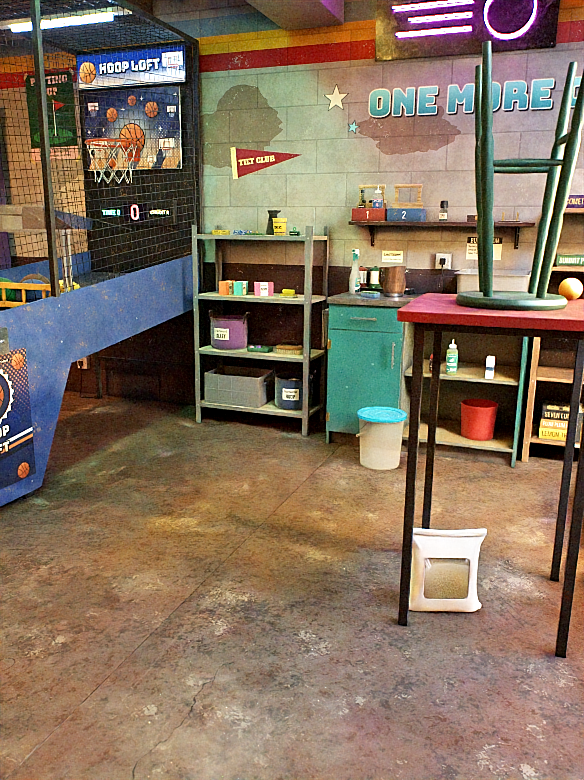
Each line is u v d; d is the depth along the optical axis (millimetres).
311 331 4461
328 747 1684
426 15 3776
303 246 4352
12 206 5131
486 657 2047
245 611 2279
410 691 1892
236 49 4230
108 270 4787
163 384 4983
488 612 2290
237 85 4278
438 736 1725
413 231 4077
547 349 3944
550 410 3726
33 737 1706
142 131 4392
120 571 2535
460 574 2247
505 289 3490
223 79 4304
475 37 3710
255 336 4620
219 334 4347
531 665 2012
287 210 4339
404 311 1926
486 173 1926
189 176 4397
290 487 3381
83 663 1998
